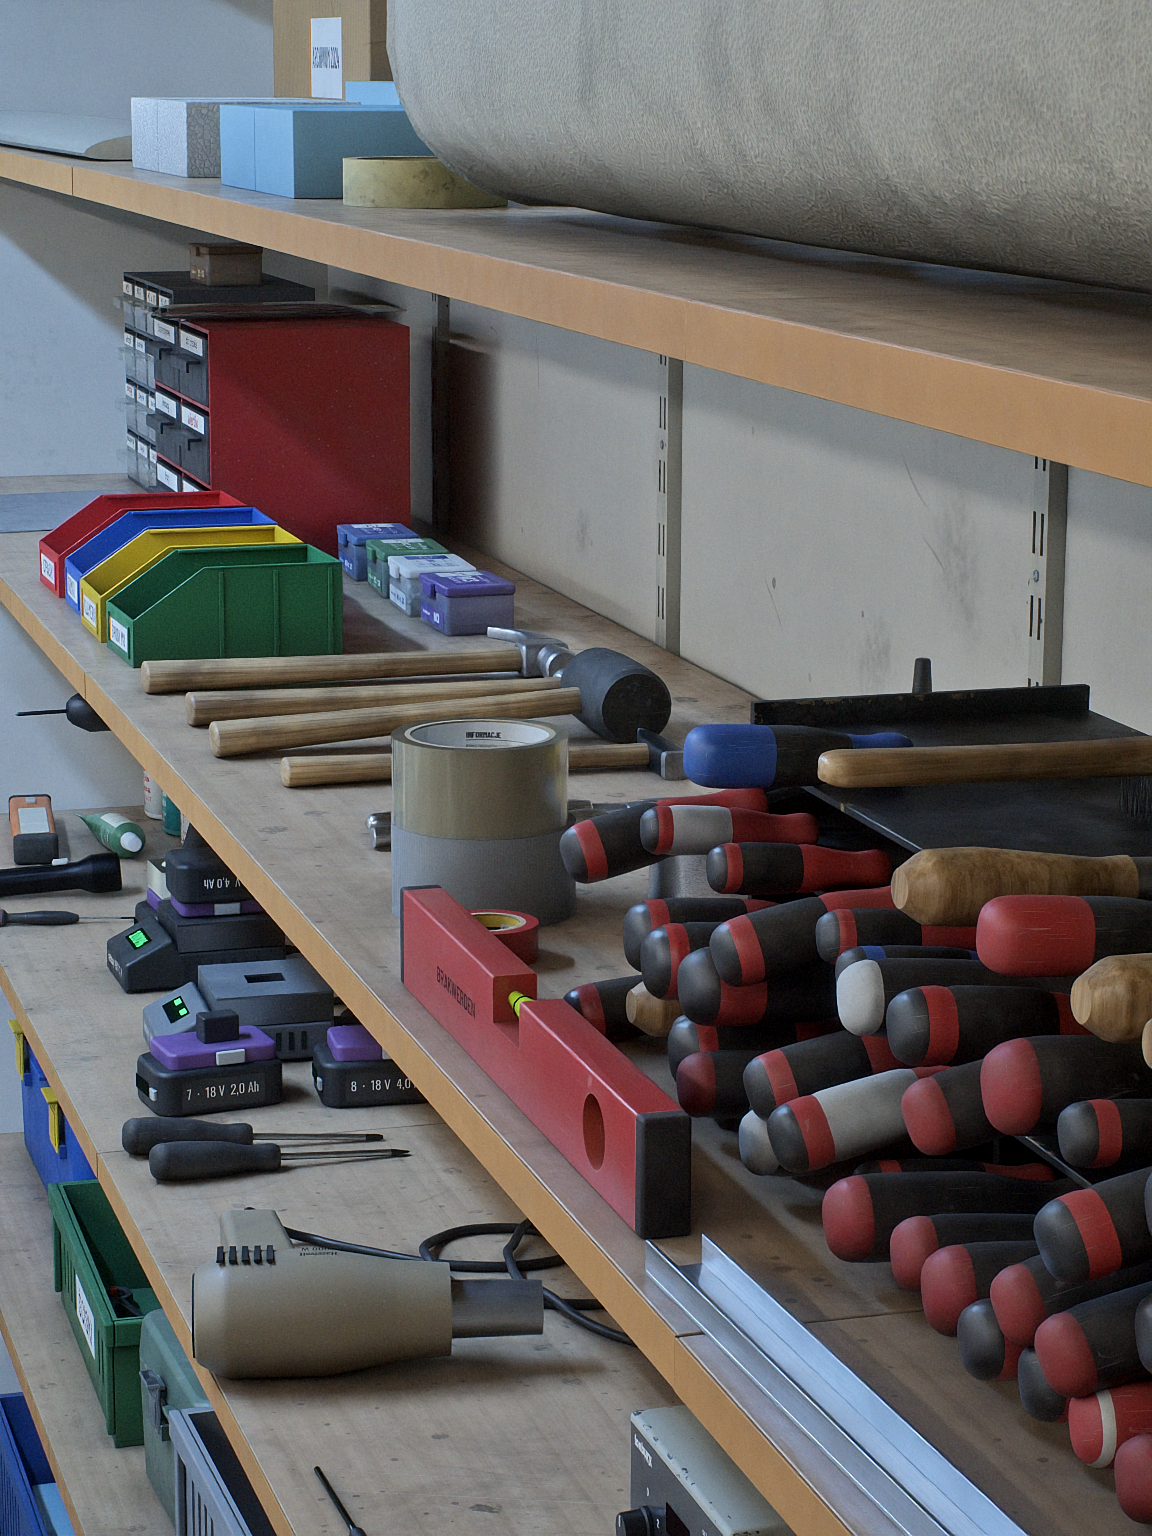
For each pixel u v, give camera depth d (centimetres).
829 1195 129.3
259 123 204.5
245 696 237.9
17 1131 393.6
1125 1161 112.5
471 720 189.1
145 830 376.2
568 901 185.4
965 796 148.9
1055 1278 113.2
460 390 331.1
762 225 136.3
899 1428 114.2
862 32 113.7
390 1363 223.6
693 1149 146.4
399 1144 268.4
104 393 379.8
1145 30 94.3
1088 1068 115.2
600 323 127.2
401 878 184.6
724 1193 140.8
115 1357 301.8
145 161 243.4
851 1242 128.2
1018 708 167.8
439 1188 258.1
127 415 374.3
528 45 150.6
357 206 187.3
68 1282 333.0
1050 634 200.9
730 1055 146.5
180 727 237.4
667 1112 135.0
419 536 331.7
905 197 116.6
